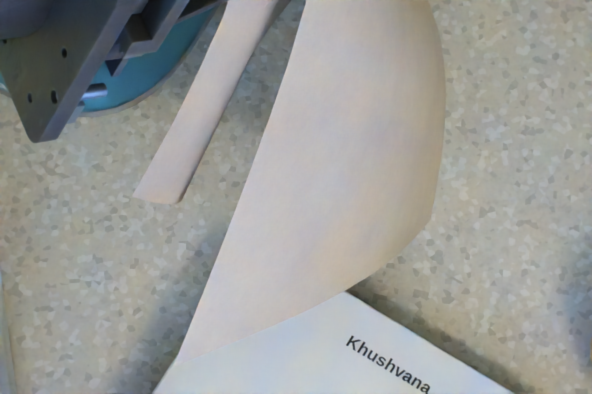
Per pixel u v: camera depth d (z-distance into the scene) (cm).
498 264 77.5
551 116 80.2
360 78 58.4
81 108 44.9
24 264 77.0
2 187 78.3
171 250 77.4
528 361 75.9
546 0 82.3
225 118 79.8
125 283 76.8
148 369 75.4
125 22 40.8
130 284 76.8
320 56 54.8
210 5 49.7
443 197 78.6
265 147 55.3
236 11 52.2
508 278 77.3
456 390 73.6
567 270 77.5
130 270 77.0
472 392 73.5
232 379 73.5
